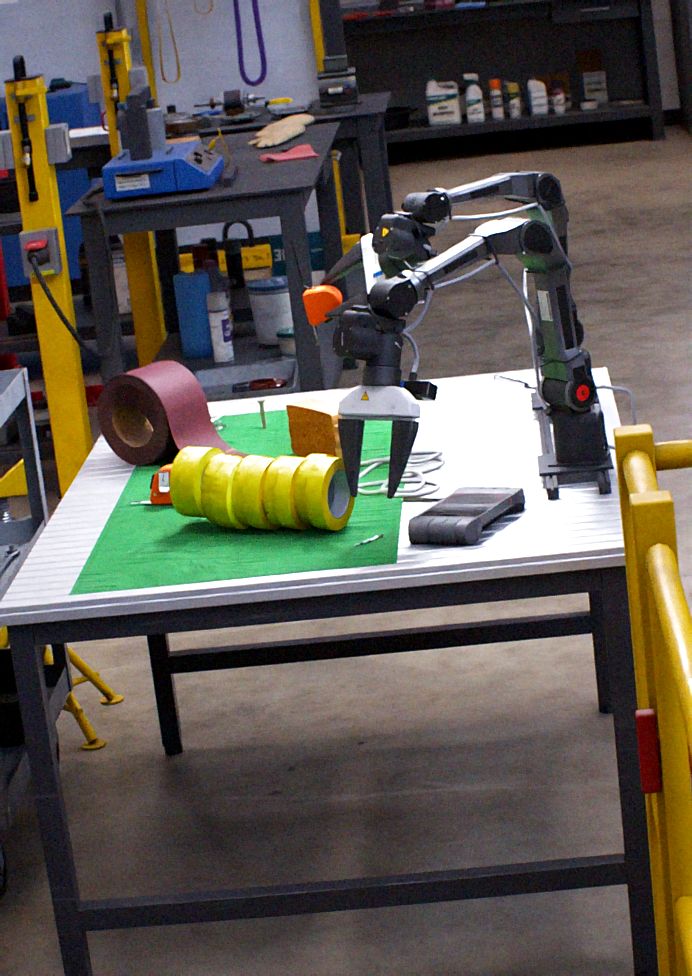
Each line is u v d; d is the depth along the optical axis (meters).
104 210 7.601
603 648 5.413
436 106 14.899
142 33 11.871
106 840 5.071
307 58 11.903
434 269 4.179
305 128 8.930
